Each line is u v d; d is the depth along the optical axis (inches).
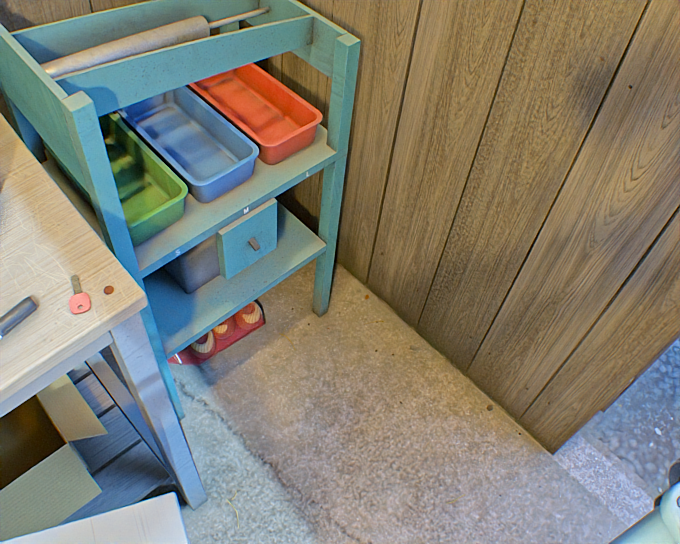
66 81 29.01
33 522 38.88
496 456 54.81
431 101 43.41
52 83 27.05
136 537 20.99
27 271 25.41
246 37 35.98
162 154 39.62
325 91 52.23
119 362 29.61
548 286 44.43
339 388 57.84
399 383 58.61
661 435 56.92
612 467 54.70
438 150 45.72
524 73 36.00
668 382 60.63
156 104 45.33
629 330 40.41
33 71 27.59
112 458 45.77
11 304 24.36
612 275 39.18
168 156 39.54
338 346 60.52
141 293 25.24
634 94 31.12
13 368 22.66
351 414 56.37
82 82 29.76
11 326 23.19
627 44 29.91
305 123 44.68
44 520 39.33
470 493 52.58
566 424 51.41
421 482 52.92
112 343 27.59
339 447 54.35
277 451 53.69
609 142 34.02
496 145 41.01
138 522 21.32
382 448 54.59
